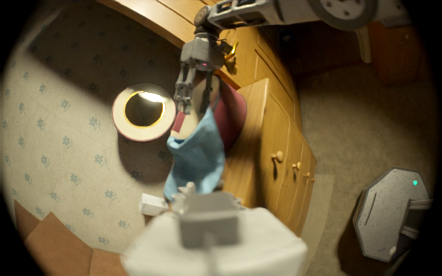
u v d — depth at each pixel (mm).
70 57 277
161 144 579
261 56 740
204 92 343
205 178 335
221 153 292
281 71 975
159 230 61
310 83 1167
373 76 567
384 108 463
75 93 321
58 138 264
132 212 442
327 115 911
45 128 216
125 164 462
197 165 366
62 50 235
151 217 493
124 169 456
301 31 1561
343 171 646
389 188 229
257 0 143
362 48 562
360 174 528
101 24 354
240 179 272
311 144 949
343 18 72
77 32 269
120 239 366
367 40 450
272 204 340
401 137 302
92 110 380
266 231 56
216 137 281
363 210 309
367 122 585
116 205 402
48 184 196
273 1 125
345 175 621
